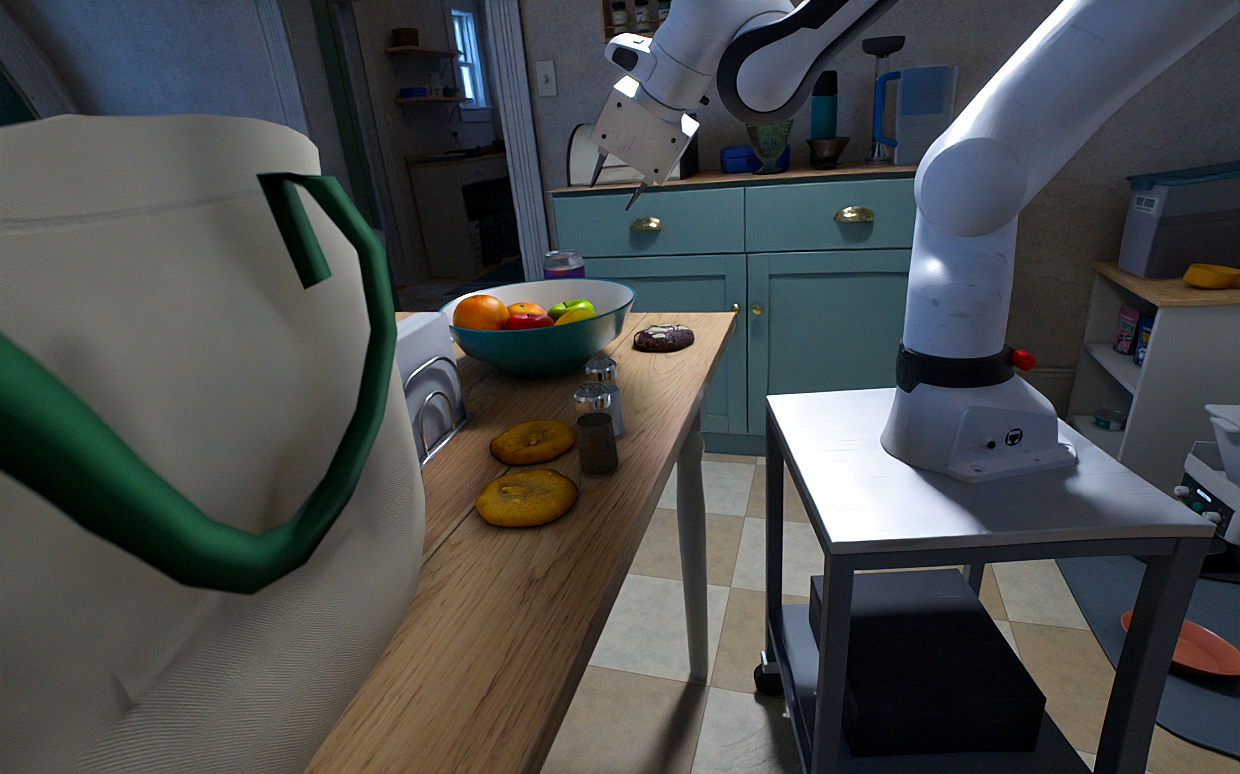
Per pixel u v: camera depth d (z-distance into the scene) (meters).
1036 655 1.260
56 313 0.229
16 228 0.224
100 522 0.177
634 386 0.787
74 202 0.246
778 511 1.065
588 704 1.255
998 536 0.646
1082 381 2.003
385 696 0.375
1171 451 1.642
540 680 0.378
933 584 1.027
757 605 1.468
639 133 0.820
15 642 0.213
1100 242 1.915
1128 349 1.832
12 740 0.226
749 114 0.686
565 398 0.771
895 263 1.720
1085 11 0.568
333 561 0.371
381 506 0.409
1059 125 0.583
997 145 0.575
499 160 5.485
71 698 0.237
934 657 0.891
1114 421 1.917
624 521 0.520
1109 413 1.967
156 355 0.268
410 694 0.375
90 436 0.175
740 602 1.481
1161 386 1.587
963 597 0.993
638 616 1.467
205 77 2.588
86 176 0.254
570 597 0.442
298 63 2.450
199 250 0.300
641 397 0.754
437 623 0.430
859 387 1.893
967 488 0.724
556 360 0.789
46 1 2.661
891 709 0.827
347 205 0.311
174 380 0.274
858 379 1.884
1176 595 0.667
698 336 0.948
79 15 2.643
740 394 2.005
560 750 1.165
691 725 1.191
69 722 0.239
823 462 0.804
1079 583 1.427
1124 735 0.750
